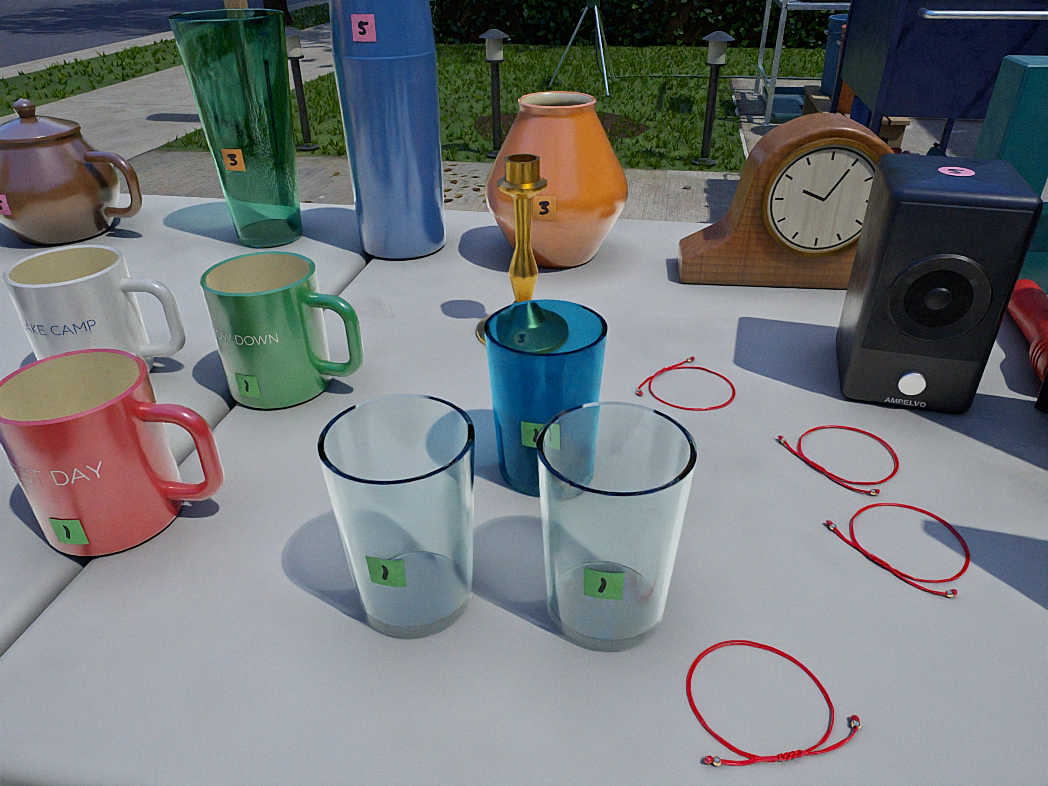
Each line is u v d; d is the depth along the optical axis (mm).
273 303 514
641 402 561
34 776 327
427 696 351
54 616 395
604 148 725
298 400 559
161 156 4017
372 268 785
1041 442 512
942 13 2135
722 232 729
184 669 365
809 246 704
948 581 407
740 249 714
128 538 430
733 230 709
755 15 6916
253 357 532
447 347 638
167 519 447
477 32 7468
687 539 437
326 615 393
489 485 481
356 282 755
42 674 364
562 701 348
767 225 695
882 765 320
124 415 402
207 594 406
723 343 637
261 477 491
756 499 466
